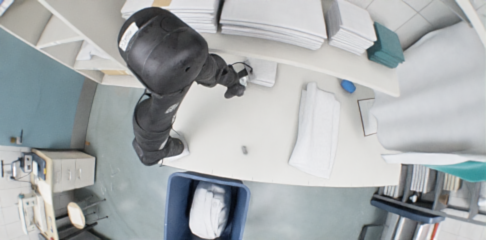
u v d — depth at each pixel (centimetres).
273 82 78.6
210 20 36.2
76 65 48.7
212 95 84.8
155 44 14.6
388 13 39.0
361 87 88.4
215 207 115.3
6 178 49.8
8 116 52.1
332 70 40.4
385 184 79.6
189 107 83.6
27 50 61.2
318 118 82.6
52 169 90.3
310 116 77.1
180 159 79.7
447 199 63.1
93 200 153.8
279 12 34.8
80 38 27.9
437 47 29.9
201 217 112.4
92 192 155.5
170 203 96.5
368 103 86.5
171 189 97.4
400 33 44.6
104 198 155.2
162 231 153.6
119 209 154.7
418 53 39.8
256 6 34.9
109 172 161.0
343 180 79.9
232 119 83.2
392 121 61.7
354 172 80.6
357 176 80.3
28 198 62.9
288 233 157.3
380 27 36.1
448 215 52.0
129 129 169.5
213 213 113.6
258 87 86.0
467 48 16.7
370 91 88.3
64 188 103.2
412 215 91.5
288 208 161.9
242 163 80.3
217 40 40.6
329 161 79.7
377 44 36.6
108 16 32.5
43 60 83.4
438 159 31.1
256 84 86.2
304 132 77.5
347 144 82.9
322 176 79.6
